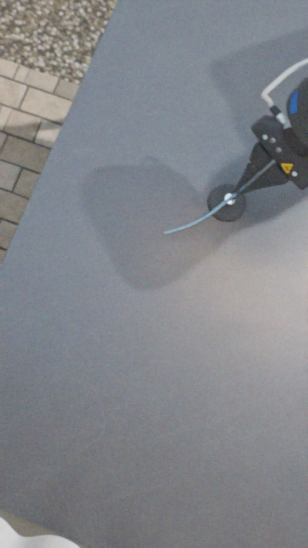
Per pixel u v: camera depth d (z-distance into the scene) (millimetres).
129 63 655
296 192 636
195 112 647
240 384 608
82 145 641
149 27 661
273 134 472
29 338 612
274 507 592
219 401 606
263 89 652
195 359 611
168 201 634
